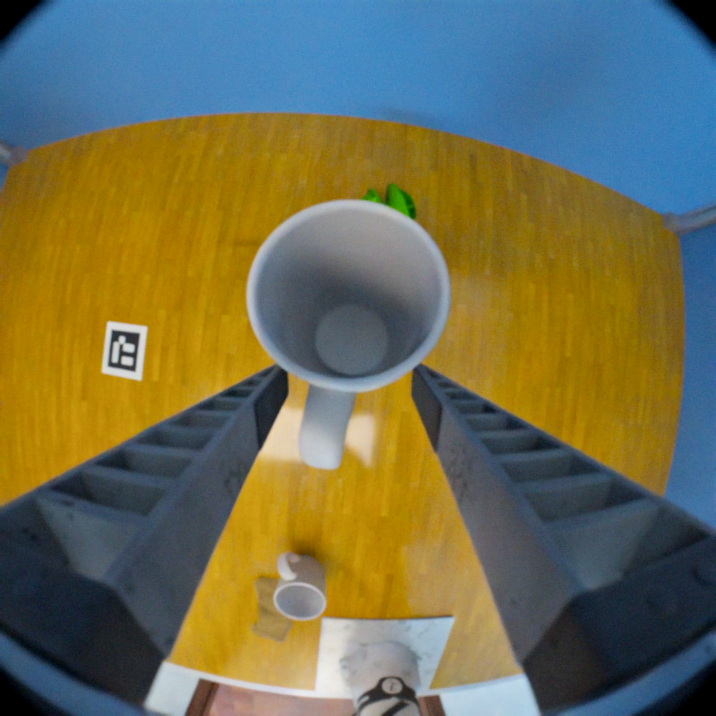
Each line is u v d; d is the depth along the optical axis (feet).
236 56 1.181
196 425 0.279
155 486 0.165
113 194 1.619
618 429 1.800
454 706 2.999
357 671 1.499
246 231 1.672
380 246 0.518
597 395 1.787
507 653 1.757
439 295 0.415
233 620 1.650
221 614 1.646
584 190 1.796
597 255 1.795
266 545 1.669
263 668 1.656
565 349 1.773
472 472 0.225
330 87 1.451
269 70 1.308
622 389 1.802
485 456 0.211
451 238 1.734
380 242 0.506
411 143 1.726
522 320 1.756
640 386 1.813
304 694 1.679
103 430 1.616
